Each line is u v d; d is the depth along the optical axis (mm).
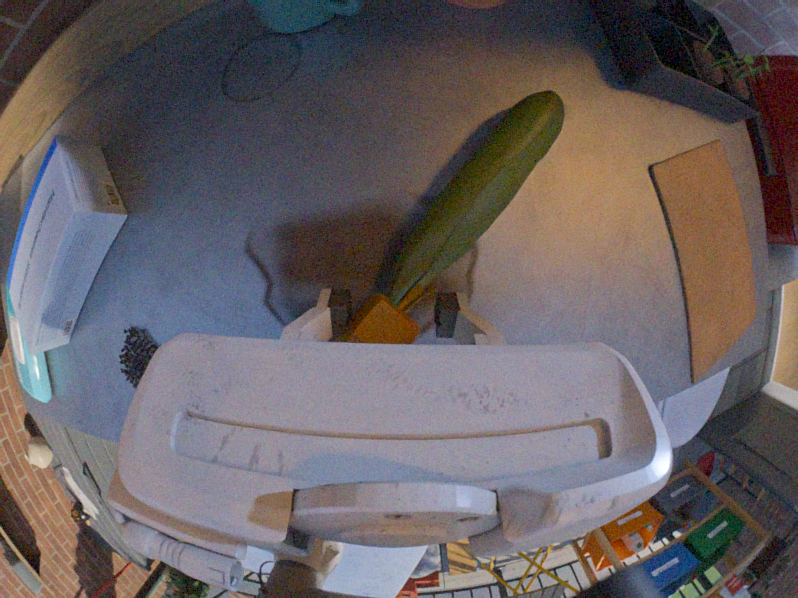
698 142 168
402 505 55
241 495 64
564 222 189
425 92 181
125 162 194
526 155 150
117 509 57
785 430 581
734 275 180
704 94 129
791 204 141
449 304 148
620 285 193
